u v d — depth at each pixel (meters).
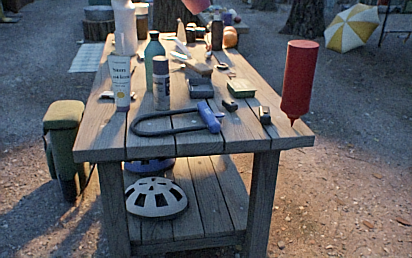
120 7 1.534
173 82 1.335
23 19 6.300
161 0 5.198
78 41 4.867
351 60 4.476
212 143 0.944
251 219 1.321
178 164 1.825
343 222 1.823
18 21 6.123
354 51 4.872
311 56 0.894
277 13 7.498
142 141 0.932
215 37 1.711
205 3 1.562
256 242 1.355
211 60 1.602
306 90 0.937
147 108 1.119
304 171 2.234
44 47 4.686
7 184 2.029
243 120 1.059
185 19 5.213
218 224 1.439
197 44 1.852
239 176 1.743
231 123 1.039
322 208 1.919
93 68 3.925
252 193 1.288
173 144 0.927
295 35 5.658
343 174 2.213
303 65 0.902
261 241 1.357
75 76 3.703
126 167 1.725
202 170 1.781
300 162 2.320
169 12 5.203
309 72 0.914
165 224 1.432
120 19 1.549
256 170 1.223
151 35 1.160
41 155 2.329
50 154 1.904
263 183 1.227
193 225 1.431
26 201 1.914
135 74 1.406
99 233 1.716
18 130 2.624
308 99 0.957
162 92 1.075
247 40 5.262
